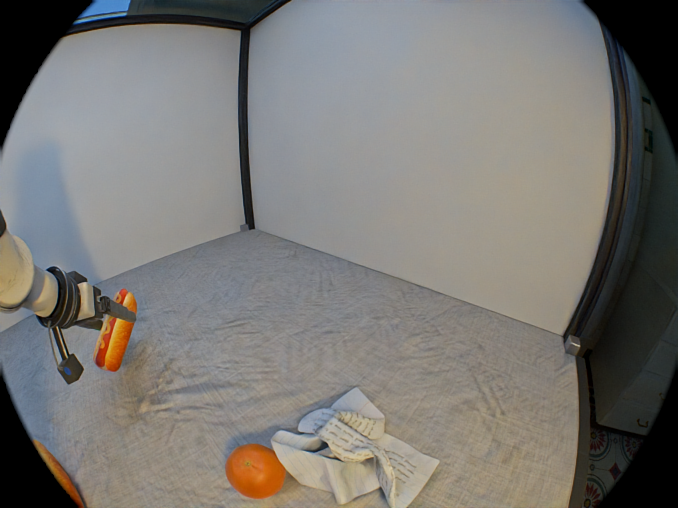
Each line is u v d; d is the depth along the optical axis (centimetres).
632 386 34.6
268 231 94.2
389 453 21.6
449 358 35.3
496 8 21.3
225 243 85.2
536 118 28.0
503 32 23.7
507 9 20.0
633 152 43.8
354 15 40.4
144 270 64.1
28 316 29.9
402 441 23.1
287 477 19.0
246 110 79.6
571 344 29.5
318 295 53.9
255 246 81.7
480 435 21.9
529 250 37.2
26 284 7.6
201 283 57.8
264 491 14.8
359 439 19.3
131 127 50.8
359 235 64.9
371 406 26.1
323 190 68.1
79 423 15.5
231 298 52.0
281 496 16.7
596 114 18.9
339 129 57.4
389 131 49.1
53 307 11.8
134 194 59.6
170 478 15.4
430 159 45.5
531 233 36.1
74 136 35.1
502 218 39.4
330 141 60.6
